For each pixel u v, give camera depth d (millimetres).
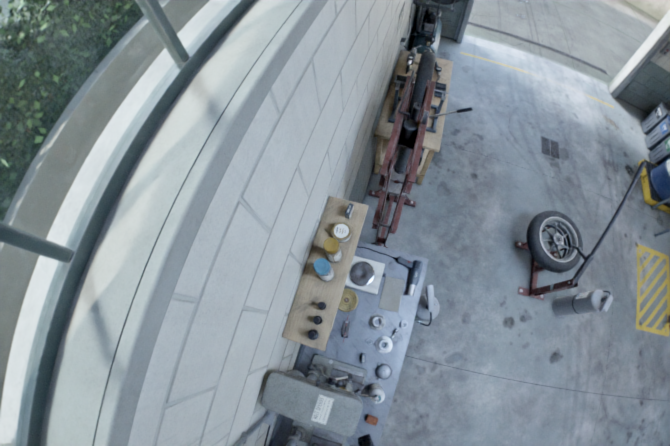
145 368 338
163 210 369
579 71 3626
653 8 4403
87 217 342
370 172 3023
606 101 3410
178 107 434
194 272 468
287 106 651
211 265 527
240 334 735
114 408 283
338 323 1765
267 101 552
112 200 376
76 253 328
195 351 521
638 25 4343
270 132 617
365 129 1910
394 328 1738
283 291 1043
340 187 1598
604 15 4349
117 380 295
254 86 439
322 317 1184
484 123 3282
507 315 2549
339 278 1234
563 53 3774
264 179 650
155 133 419
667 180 2526
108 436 270
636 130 3223
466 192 2987
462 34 3661
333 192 1453
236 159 509
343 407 975
